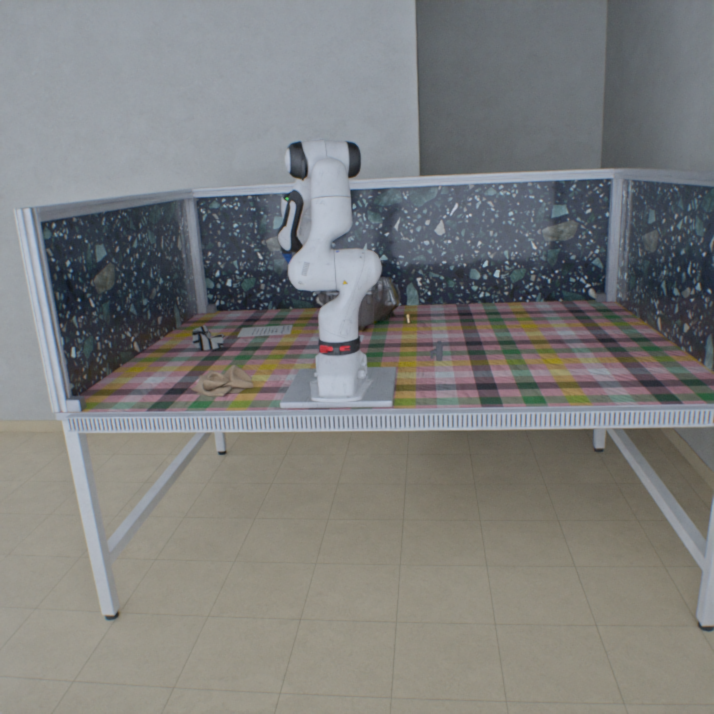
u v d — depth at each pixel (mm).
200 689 1735
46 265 1719
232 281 2993
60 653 1888
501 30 4076
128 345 2287
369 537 2425
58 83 3046
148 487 2903
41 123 3111
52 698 1718
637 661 1746
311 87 2939
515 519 2492
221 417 1734
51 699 1715
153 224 2521
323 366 1777
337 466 3018
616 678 1693
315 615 2011
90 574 2273
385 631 1925
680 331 2103
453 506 2613
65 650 1900
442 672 1754
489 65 4144
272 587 2159
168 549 2409
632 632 1857
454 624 1938
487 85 4181
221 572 2254
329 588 2140
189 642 1917
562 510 2535
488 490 2724
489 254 2847
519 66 4127
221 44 2922
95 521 1923
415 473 2910
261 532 2496
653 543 2281
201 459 3165
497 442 3183
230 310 3035
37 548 2450
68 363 1892
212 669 1805
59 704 1697
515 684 1697
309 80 2931
